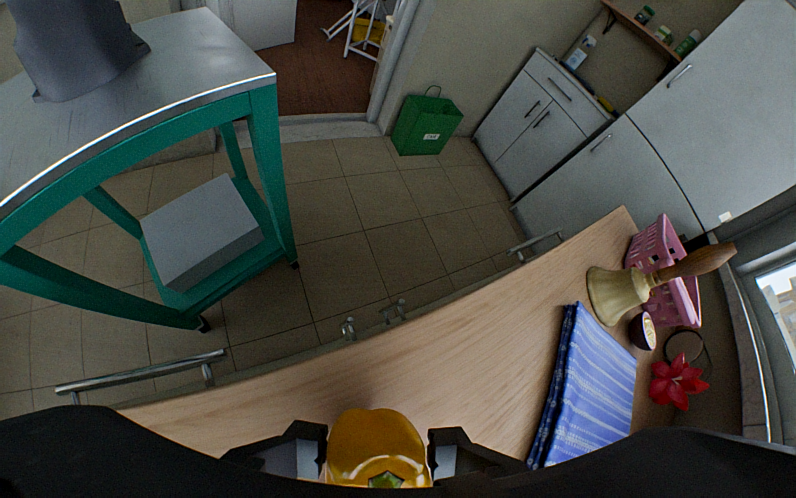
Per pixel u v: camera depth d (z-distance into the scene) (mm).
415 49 927
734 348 191
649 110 622
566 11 826
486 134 1561
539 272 208
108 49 130
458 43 938
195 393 87
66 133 110
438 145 1409
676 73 473
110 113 139
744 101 287
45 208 105
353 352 127
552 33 966
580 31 966
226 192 608
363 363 125
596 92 1067
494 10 794
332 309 870
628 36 765
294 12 1449
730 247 101
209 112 214
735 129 347
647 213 738
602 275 224
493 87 1303
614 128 782
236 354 677
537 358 164
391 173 1290
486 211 1418
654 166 670
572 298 210
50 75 87
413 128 1185
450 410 127
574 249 250
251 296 784
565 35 988
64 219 542
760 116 251
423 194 1298
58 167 102
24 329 304
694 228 562
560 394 141
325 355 121
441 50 955
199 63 208
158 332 594
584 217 1026
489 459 54
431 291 1046
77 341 426
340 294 907
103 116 135
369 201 1155
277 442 59
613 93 978
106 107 139
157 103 165
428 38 875
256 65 235
